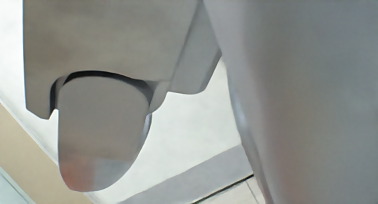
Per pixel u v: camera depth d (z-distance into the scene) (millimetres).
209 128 2094
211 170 2112
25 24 60
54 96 77
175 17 57
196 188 2121
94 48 63
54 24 59
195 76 70
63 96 72
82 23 59
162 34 59
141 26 59
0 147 2034
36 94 72
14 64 2060
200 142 2100
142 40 61
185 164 2110
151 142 2099
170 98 2080
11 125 2025
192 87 72
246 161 2109
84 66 66
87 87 70
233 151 2104
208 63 68
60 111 75
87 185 102
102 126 78
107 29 59
